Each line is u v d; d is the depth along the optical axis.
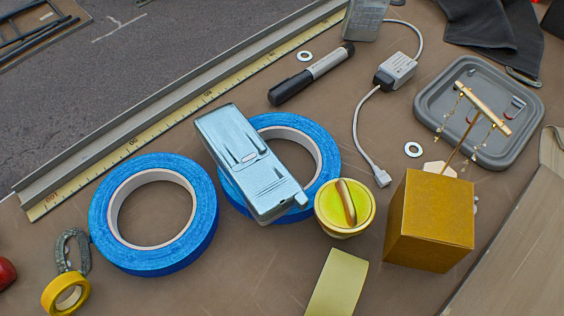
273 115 0.397
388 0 0.445
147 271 0.302
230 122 0.361
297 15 0.516
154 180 0.368
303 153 0.393
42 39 1.626
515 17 0.540
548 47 0.513
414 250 0.294
